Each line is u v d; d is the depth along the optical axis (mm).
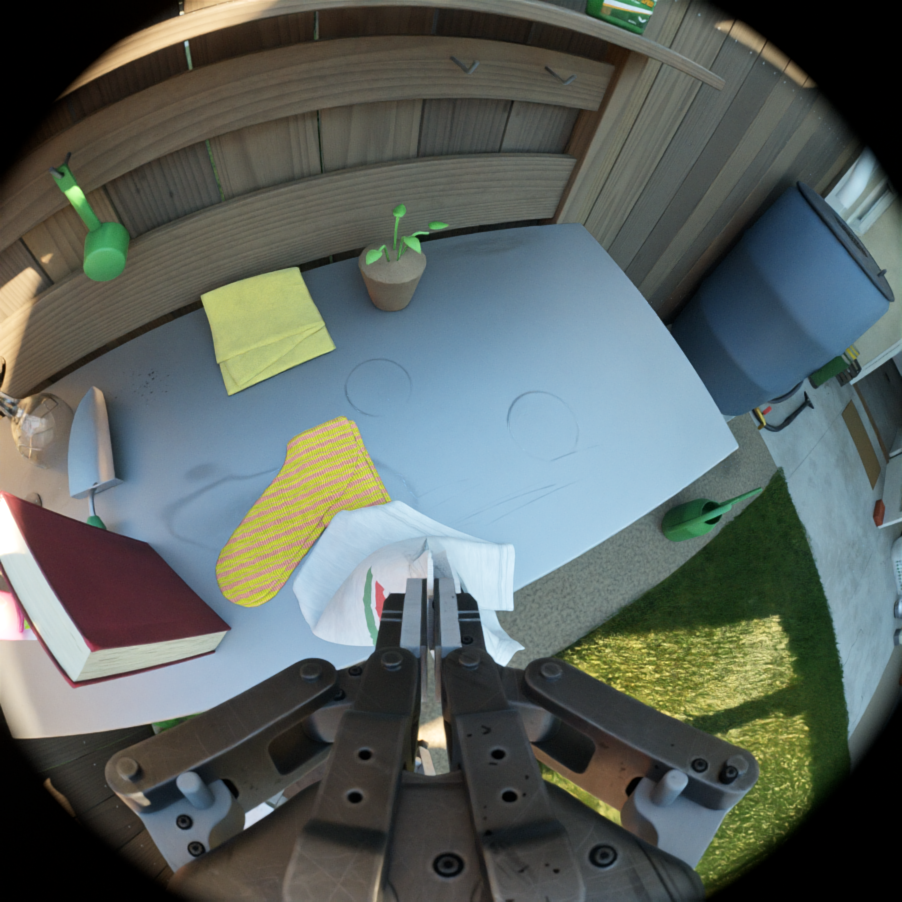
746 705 1140
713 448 501
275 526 379
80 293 333
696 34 287
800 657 1239
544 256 591
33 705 229
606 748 58
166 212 360
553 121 470
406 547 240
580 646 1193
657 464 475
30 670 249
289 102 283
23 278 275
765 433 1681
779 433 1706
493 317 522
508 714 61
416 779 52
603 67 336
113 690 279
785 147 589
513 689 78
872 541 1581
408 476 425
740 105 450
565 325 537
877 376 2407
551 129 486
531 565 407
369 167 420
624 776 54
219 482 392
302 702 66
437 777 53
